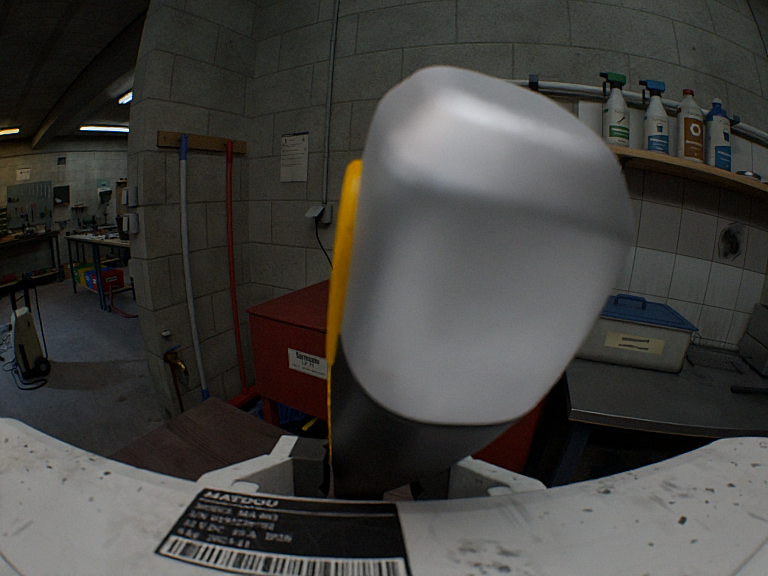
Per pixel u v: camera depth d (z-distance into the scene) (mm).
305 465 79
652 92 681
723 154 606
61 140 3908
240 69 1229
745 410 476
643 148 754
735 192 697
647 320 699
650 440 994
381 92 1118
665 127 678
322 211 1278
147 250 1038
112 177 5196
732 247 742
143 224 1009
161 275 1112
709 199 751
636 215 878
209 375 1398
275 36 1224
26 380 1555
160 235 1081
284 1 1161
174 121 1018
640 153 685
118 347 2355
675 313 767
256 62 1293
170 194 1086
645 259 895
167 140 1000
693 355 792
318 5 1111
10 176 3076
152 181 1001
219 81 1150
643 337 711
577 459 635
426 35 997
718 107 586
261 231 1486
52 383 1639
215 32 1038
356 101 1163
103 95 2811
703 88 659
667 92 729
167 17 814
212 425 690
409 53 1039
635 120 803
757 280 711
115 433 1398
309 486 79
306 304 976
